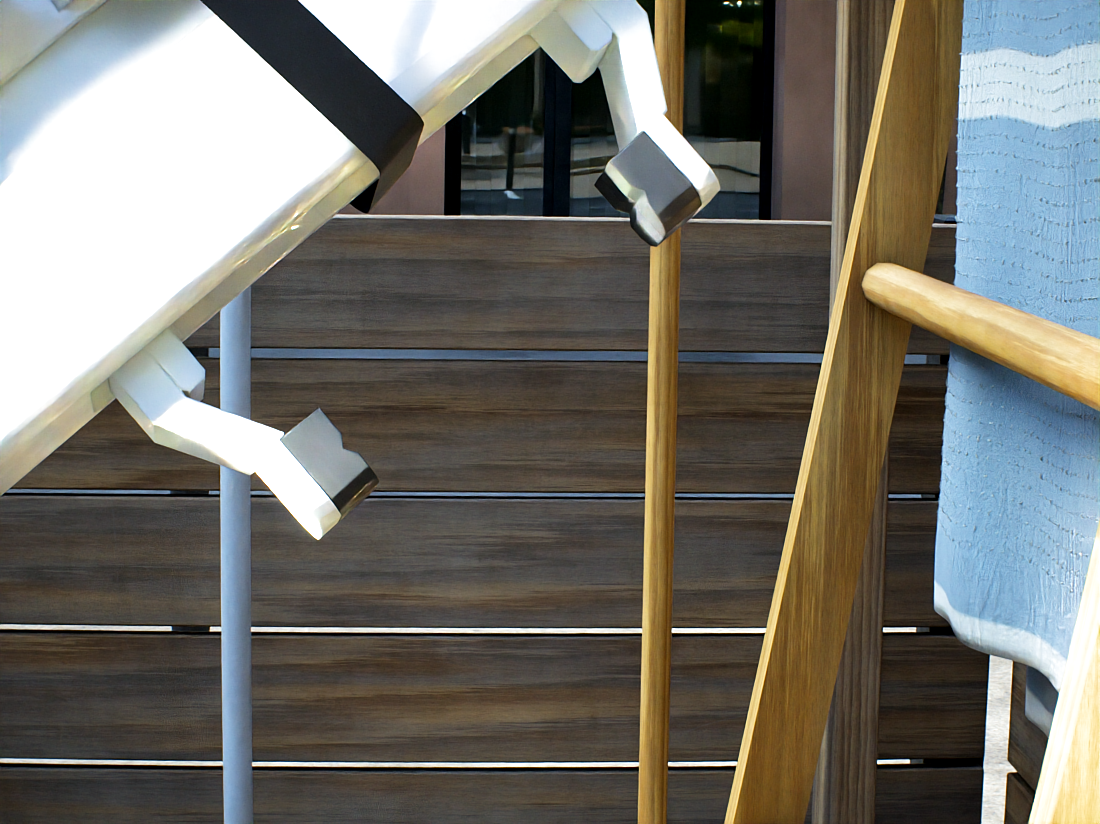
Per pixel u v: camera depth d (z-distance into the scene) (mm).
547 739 2306
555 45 487
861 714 2200
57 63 451
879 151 1483
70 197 445
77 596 2253
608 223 2245
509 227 2238
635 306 2257
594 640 2296
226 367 2035
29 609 2251
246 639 2068
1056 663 1224
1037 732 2220
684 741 2317
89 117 448
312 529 461
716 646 2306
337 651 2279
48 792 2275
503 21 464
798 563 1514
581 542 2283
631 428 2274
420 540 2271
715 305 2262
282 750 2287
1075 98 1183
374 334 2241
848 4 2113
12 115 448
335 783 2296
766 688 1523
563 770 2317
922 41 1476
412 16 461
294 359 2245
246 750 2080
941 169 1488
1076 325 1194
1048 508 1242
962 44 1382
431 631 5801
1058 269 1226
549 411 2266
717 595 2300
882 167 1485
